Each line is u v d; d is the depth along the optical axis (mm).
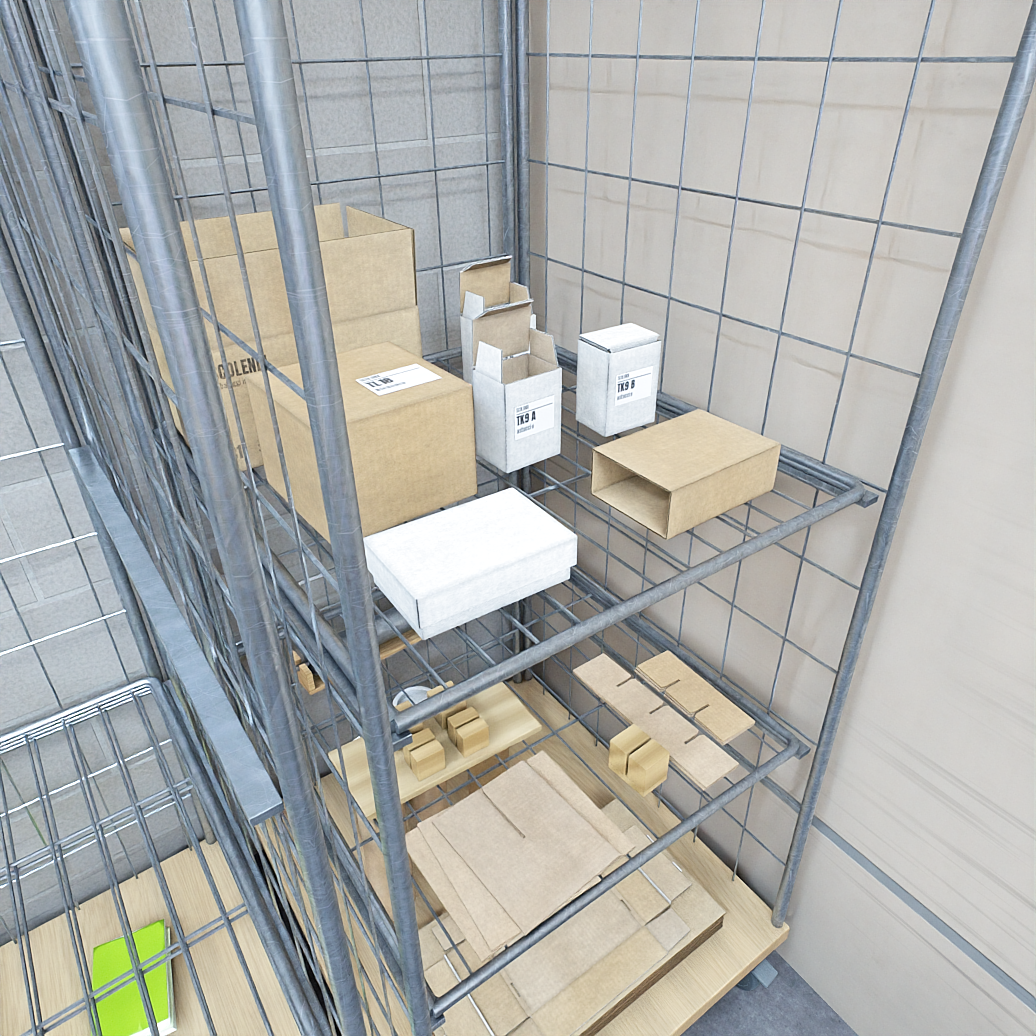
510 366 996
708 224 1112
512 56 1234
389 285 999
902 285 912
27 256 973
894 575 1045
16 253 974
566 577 785
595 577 1651
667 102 1105
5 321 1044
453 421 862
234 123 1099
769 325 1080
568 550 761
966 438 908
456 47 1233
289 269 398
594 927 1368
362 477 819
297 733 534
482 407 972
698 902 1409
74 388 1065
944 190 844
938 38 806
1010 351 841
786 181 991
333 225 1135
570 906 968
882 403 979
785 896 1366
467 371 1178
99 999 903
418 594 685
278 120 362
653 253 1216
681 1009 1304
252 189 1099
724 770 1131
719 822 1565
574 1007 1260
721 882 1490
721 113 1038
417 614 688
